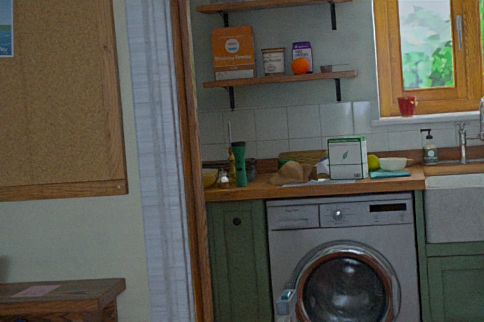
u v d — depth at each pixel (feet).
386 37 15.876
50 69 5.926
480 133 14.915
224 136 15.837
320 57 15.510
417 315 13.747
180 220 5.896
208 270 6.168
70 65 5.905
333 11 15.395
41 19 5.905
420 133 15.366
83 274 6.069
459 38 15.598
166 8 5.835
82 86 5.906
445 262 13.514
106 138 5.913
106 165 5.928
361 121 15.483
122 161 5.894
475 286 13.508
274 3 14.757
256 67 15.677
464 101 15.789
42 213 6.073
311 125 15.608
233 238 13.957
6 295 5.757
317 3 15.154
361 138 13.857
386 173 14.169
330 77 14.733
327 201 13.782
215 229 13.957
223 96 15.800
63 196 5.970
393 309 13.506
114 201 5.996
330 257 13.719
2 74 5.974
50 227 6.073
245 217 13.903
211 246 13.989
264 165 15.737
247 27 15.203
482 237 13.416
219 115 15.818
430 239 13.539
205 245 6.124
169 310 5.962
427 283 13.577
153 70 5.823
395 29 15.892
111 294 5.719
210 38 15.745
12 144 6.006
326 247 13.729
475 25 15.651
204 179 14.144
